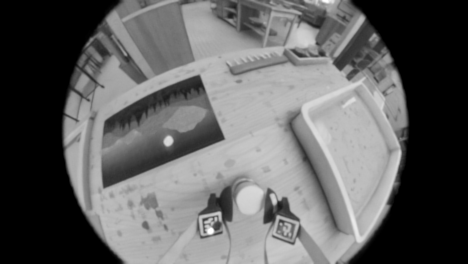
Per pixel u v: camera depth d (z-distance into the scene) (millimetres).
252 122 221
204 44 1638
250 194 94
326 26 1478
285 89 262
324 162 153
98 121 207
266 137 210
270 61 286
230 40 1713
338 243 119
